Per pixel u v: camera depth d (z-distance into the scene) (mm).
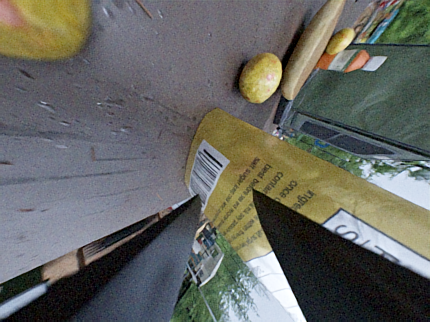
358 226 58
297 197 71
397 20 7435
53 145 61
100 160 81
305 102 519
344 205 62
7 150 52
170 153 127
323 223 65
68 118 59
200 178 132
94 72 56
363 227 57
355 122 426
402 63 362
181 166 158
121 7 50
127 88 68
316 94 493
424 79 340
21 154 55
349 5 241
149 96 79
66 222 91
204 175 125
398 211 56
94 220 109
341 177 69
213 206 126
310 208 68
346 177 68
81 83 55
